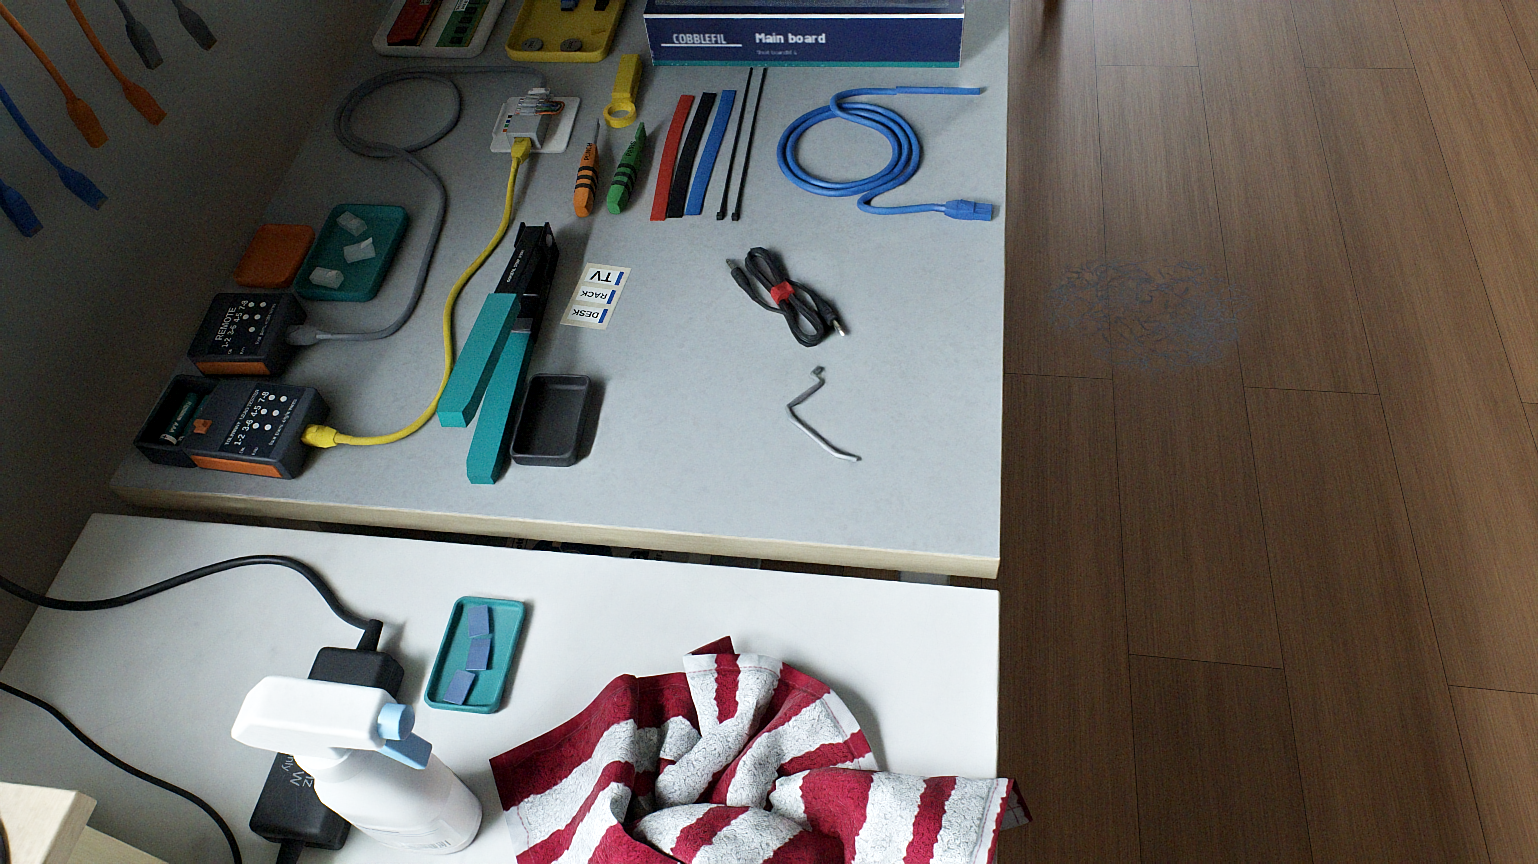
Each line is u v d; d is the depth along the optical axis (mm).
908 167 863
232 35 959
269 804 576
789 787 569
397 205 887
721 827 537
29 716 649
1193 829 1273
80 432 816
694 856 520
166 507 760
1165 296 1744
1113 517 1520
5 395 749
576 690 629
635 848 523
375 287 824
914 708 607
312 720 444
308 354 799
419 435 747
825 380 746
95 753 632
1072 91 2053
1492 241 1754
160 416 753
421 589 677
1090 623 1431
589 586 668
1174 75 2055
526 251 785
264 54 1005
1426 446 1545
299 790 579
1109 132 1979
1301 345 1665
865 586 653
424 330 804
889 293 788
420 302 821
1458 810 1263
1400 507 1493
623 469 717
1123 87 2047
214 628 673
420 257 849
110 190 830
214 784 615
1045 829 1286
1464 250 1748
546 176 893
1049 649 1415
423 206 883
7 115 737
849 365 752
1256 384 1630
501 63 987
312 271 845
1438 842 1245
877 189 843
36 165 762
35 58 756
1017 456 1591
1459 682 1348
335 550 699
